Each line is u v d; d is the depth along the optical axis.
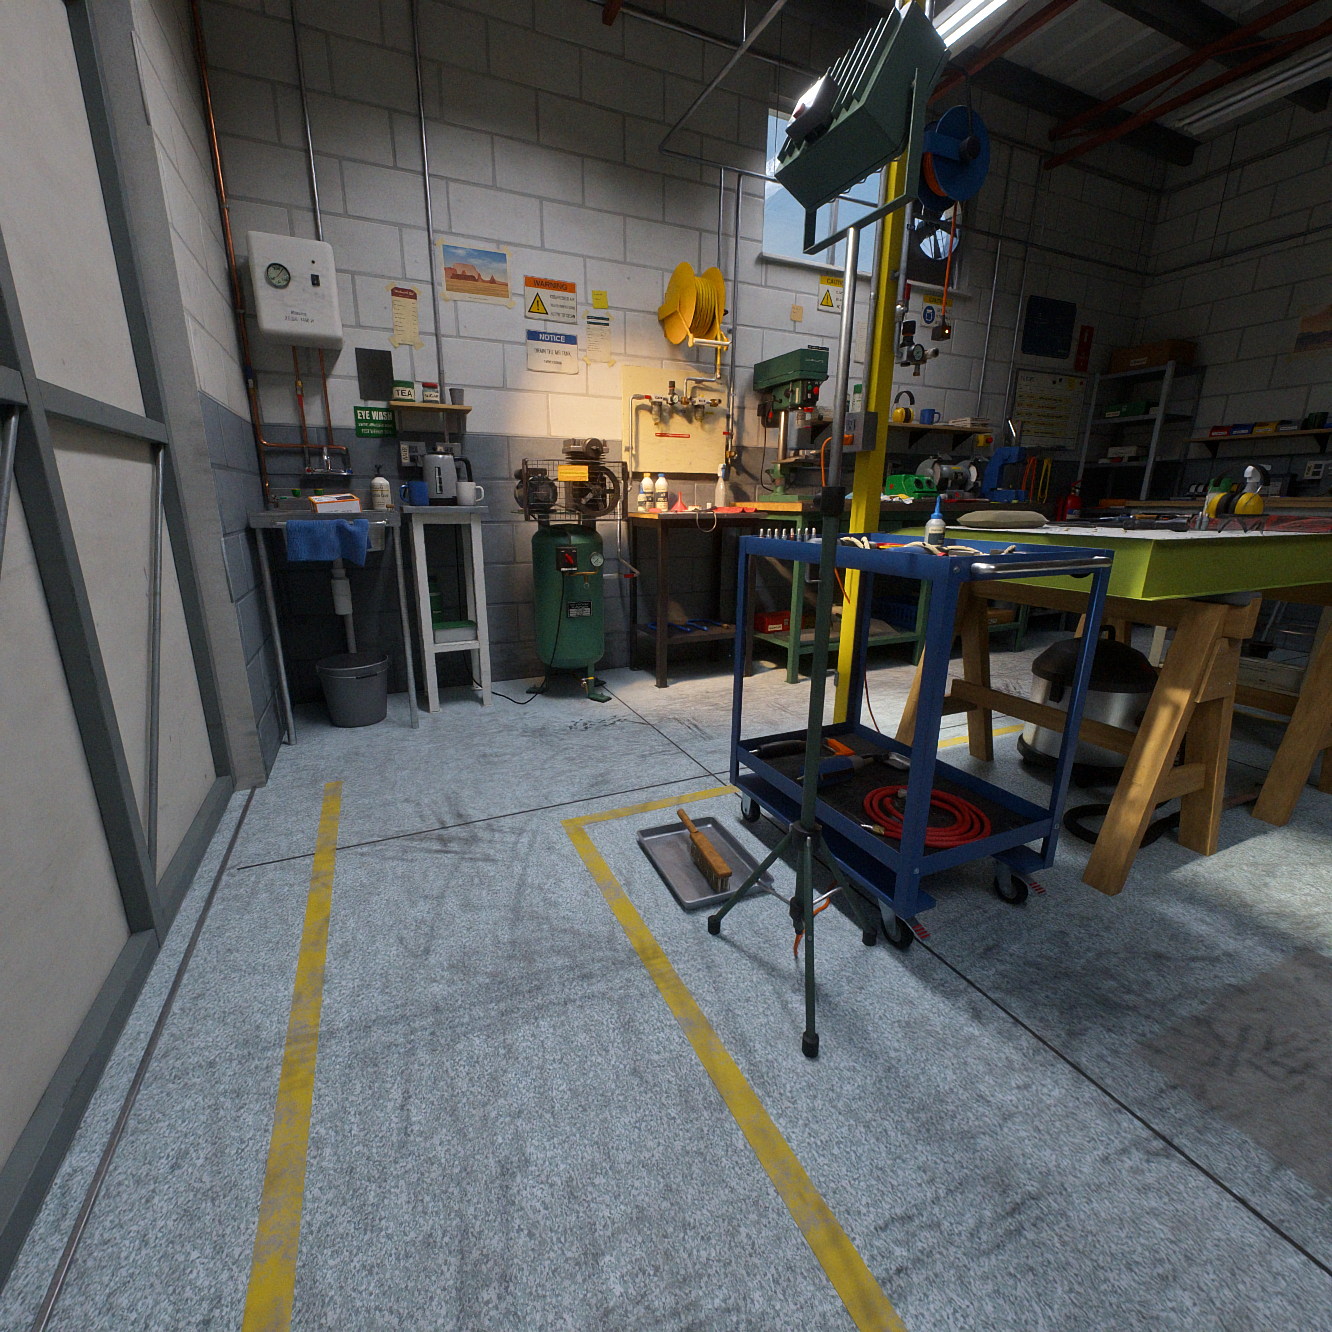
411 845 1.654
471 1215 0.801
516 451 2.910
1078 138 3.835
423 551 2.503
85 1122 0.918
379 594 2.814
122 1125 0.904
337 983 1.183
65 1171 0.851
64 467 1.144
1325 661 1.738
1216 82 3.008
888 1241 0.775
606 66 2.682
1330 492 3.347
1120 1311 0.709
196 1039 1.059
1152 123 3.807
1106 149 3.949
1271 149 3.730
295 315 2.284
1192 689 1.376
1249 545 1.347
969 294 3.739
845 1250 0.765
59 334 1.182
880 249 1.640
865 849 1.285
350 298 2.505
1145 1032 1.082
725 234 3.073
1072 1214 0.805
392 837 1.692
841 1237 0.778
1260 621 3.998
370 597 2.802
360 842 1.667
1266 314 3.823
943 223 3.482
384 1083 0.981
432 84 2.448
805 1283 0.733
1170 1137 0.903
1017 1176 0.850
